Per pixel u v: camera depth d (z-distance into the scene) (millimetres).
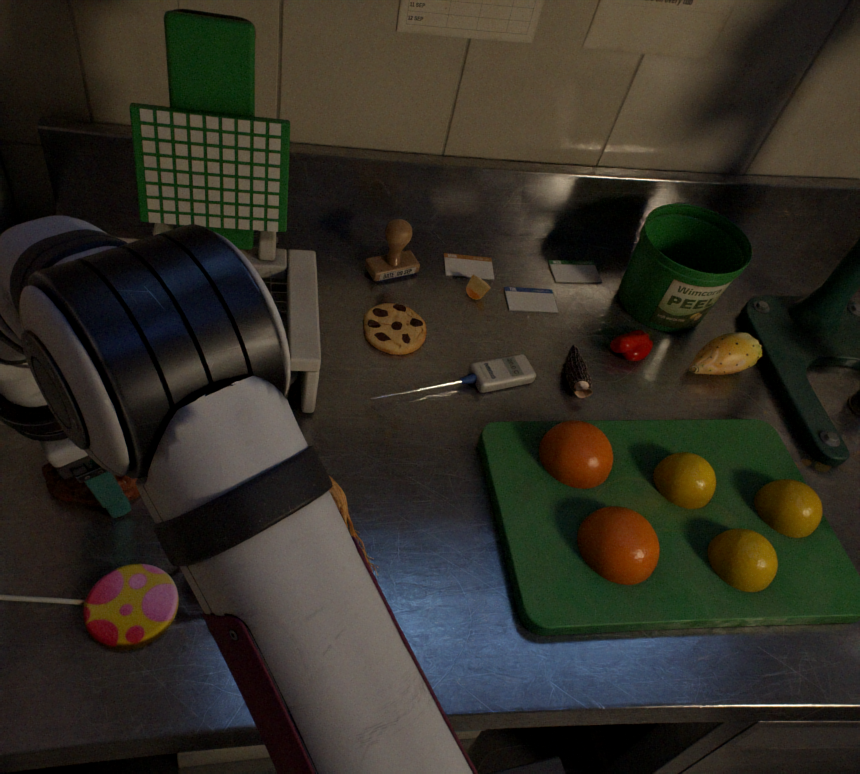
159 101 901
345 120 940
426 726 256
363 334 898
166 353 237
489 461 790
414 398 850
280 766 264
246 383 250
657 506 790
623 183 1010
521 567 721
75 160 907
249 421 248
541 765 648
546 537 745
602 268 1043
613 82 942
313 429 802
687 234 1003
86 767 927
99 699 614
